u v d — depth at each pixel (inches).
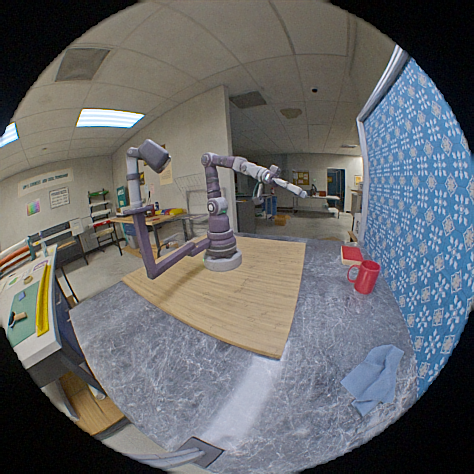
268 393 6.70
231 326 13.35
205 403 6.01
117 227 151.65
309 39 16.63
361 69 17.81
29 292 8.73
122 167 120.50
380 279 16.13
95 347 8.43
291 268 22.92
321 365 8.02
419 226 8.39
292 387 6.80
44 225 66.86
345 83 37.66
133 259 108.00
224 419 4.68
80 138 61.35
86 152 90.47
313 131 124.45
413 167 8.19
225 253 23.64
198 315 14.92
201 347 11.50
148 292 18.52
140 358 9.21
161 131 84.42
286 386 7.02
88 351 7.48
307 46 21.12
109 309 14.79
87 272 82.83
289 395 6.16
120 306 15.82
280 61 35.22
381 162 17.00
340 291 16.57
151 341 11.50
